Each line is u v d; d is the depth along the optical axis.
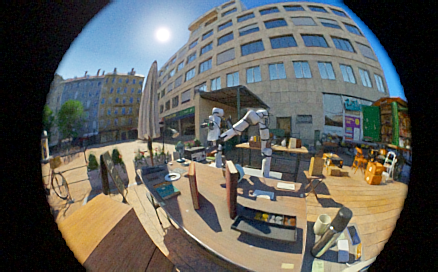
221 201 0.556
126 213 0.304
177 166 1.141
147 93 1.201
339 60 2.932
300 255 0.170
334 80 3.901
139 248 0.274
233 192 0.393
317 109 5.318
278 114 7.078
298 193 0.548
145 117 1.235
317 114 5.389
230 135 0.774
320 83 4.694
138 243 0.289
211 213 0.456
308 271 0.123
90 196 0.796
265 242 0.272
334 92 4.191
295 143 1.981
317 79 4.744
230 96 4.612
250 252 0.238
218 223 0.391
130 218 0.319
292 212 0.402
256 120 0.740
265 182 0.755
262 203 0.516
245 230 0.310
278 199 0.530
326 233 0.186
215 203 0.538
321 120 5.285
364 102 2.681
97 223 0.142
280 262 0.172
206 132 4.873
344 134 4.395
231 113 6.483
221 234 0.330
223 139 0.795
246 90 3.381
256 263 0.190
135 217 0.358
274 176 1.144
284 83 6.307
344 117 4.197
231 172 0.381
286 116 6.761
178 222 0.374
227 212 0.465
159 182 0.734
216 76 9.614
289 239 0.230
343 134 4.451
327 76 4.249
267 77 6.927
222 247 0.267
